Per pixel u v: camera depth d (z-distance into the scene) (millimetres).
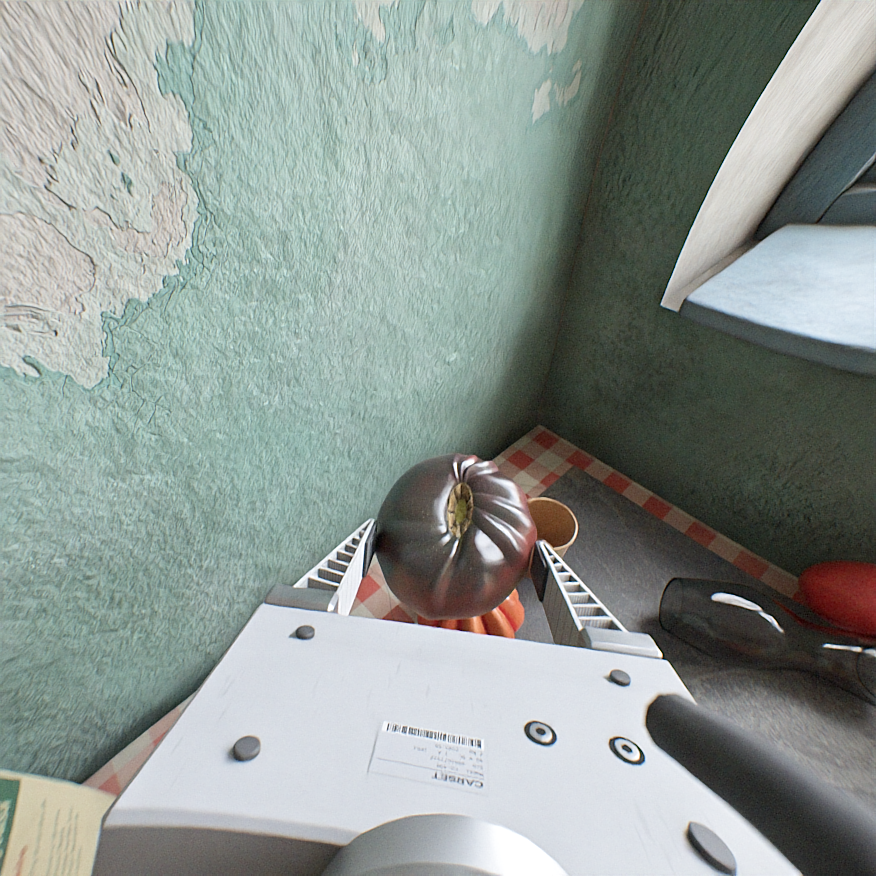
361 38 259
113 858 101
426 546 251
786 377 438
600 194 471
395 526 262
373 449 458
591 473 589
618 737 128
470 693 138
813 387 430
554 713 134
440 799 106
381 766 112
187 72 219
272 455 371
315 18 242
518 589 489
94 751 416
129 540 322
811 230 517
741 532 548
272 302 301
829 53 409
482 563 247
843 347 396
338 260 318
